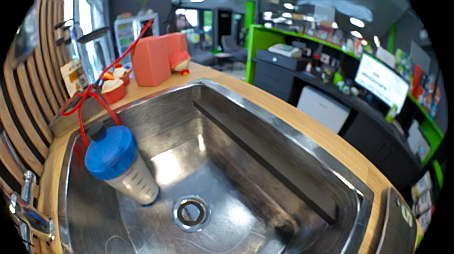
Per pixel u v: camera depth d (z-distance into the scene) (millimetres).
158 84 312
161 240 188
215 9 2495
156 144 328
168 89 289
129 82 359
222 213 243
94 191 161
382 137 447
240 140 231
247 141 225
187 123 360
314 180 158
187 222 224
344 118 774
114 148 142
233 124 258
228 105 265
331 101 835
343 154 148
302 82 1131
